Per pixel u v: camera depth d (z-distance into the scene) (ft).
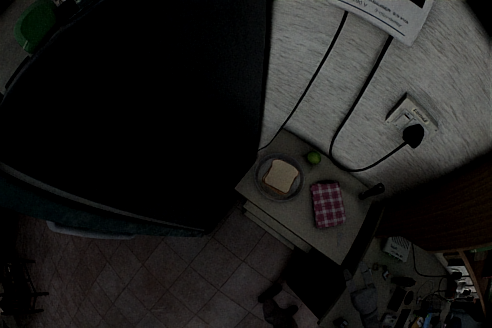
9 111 0.197
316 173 2.094
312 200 1.985
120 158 0.822
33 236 4.398
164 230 1.859
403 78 0.754
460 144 0.581
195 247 4.222
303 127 2.100
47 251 4.178
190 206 2.107
